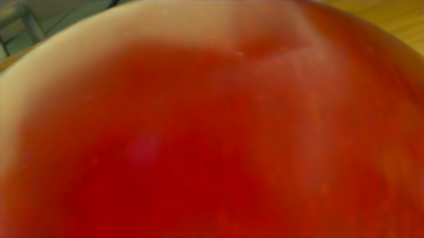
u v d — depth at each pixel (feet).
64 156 0.280
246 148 0.268
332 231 0.259
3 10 1.950
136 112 0.281
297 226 0.258
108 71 0.301
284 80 0.286
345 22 0.337
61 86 0.306
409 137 0.283
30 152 0.288
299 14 0.331
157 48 0.305
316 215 0.260
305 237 0.257
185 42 0.305
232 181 0.263
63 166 0.278
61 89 0.304
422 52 1.417
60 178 0.276
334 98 0.284
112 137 0.277
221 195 0.261
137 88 0.289
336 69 0.295
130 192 0.265
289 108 0.278
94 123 0.284
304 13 0.333
